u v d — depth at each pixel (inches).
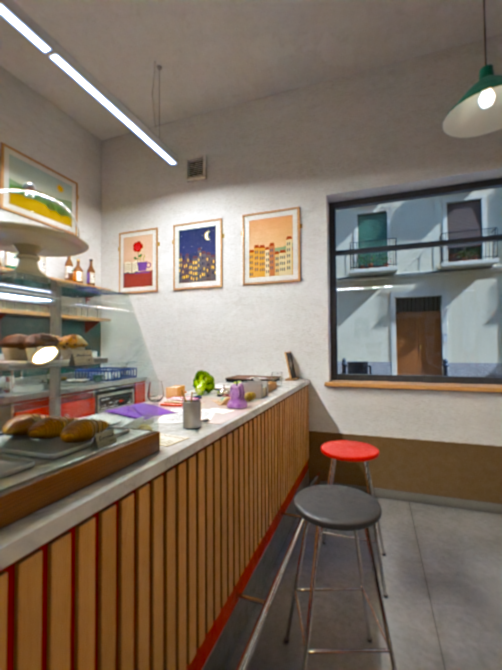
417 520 91.49
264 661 51.12
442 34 97.89
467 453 97.72
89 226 140.28
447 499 98.93
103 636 27.43
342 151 112.39
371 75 109.86
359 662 50.85
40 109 120.35
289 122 118.85
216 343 126.29
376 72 109.36
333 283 118.88
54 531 23.17
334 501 48.31
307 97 116.88
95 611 27.39
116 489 28.74
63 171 128.89
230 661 51.16
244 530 57.17
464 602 62.46
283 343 117.57
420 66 104.97
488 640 54.45
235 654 52.31
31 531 21.70
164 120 134.50
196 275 129.34
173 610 36.80
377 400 106.75
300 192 116.87
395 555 76.45
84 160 138.41
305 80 114.61
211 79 113.89
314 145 115.63
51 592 23.22
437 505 99.77
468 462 97.58
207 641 45.08
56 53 71.63
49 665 23.06
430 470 100.82
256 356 120.81
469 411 98.22
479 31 97.03
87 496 26.57
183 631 38.61
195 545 41.46
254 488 61.69
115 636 28.67
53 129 125.14
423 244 109.49
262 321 120.38
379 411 106.47
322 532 69.33
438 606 61.56
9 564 20.33
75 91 118.82
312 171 115.64
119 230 142.98
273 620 58.70
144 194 139.09
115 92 119.43
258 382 78.90
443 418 100.42
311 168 115.78
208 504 44.82
